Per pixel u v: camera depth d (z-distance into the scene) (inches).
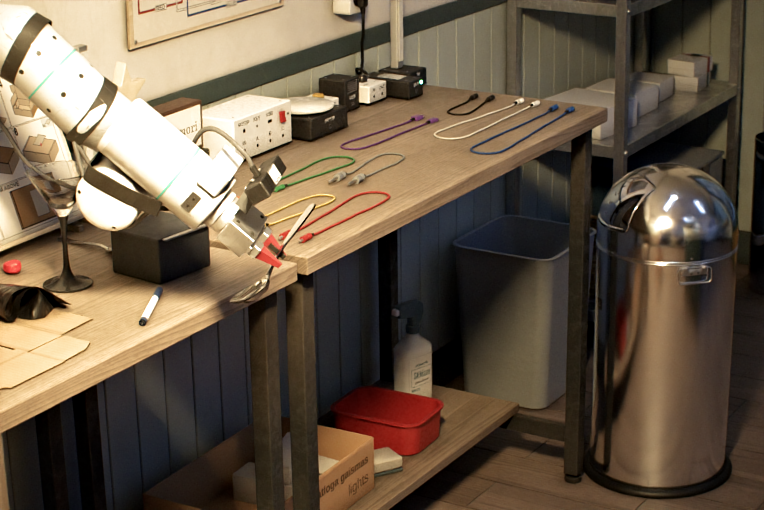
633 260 153.54
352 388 168.84
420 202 125.95
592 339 197.10
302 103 144.79
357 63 160.63
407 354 161.37
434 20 171.29
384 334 168.67
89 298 107.11
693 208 152.11
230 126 134.35
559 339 178.04
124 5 131.03
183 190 98.99
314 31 153.94
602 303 157.99
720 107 217.07
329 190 128.75
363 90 153.06
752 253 210.33
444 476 164.05
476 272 176.64
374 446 154.61
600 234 156.74
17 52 101.98
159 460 143.51
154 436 142.43
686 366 155.48
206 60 141.04
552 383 178.75
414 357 161.74
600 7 178.71
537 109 151.68
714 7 213.75
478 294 177.37
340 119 145.02
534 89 193.05
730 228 154.01
